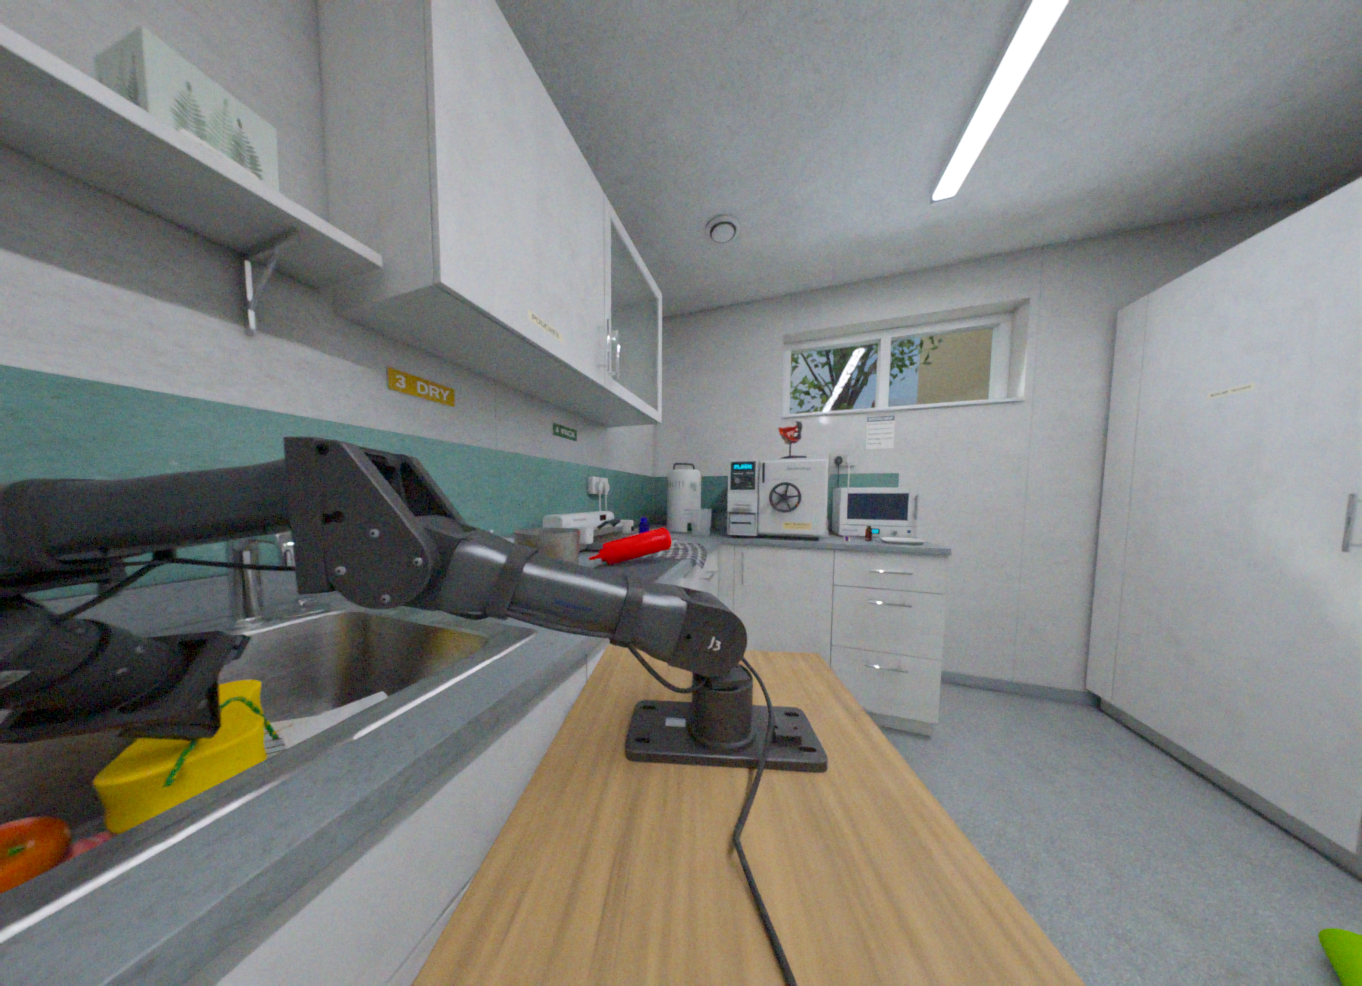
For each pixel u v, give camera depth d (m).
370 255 0.573
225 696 0.410
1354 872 0.941
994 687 1.828
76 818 0.356
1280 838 1.039
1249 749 1.108
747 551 1.639
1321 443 0.977
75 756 0.357
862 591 1.479
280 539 0.452
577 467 1.509
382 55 0.591
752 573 1.637
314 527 0.209
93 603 0.227
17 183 0.396
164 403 0.493
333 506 0.212
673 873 0.206
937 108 1.082
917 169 1.283
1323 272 0.982
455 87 0.592
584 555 1.137
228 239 0.528
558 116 0.860
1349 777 0.915
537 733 0.413
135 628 0.468
